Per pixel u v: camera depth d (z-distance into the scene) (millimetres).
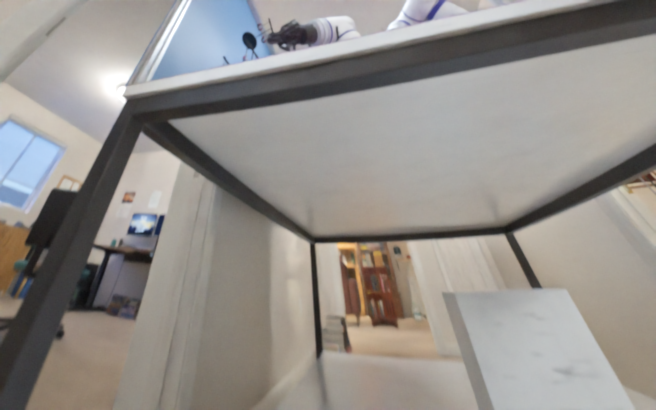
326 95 352
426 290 2261
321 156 596
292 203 935
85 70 3113
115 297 2908
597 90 378
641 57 319
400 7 2192
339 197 852
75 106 3816
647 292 979
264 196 880
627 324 940
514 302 597
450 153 567
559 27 262
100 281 2993
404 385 763
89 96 3561
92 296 2845
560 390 467
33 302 234
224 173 679
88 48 2808
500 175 673
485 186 746
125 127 403
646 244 1025
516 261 1245
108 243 3729
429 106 428
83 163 4372
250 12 1488
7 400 183
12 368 194
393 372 886
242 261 1098
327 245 2860
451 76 369
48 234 1786
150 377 621
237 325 927
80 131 4475
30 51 577
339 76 331
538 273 1177
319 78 340
